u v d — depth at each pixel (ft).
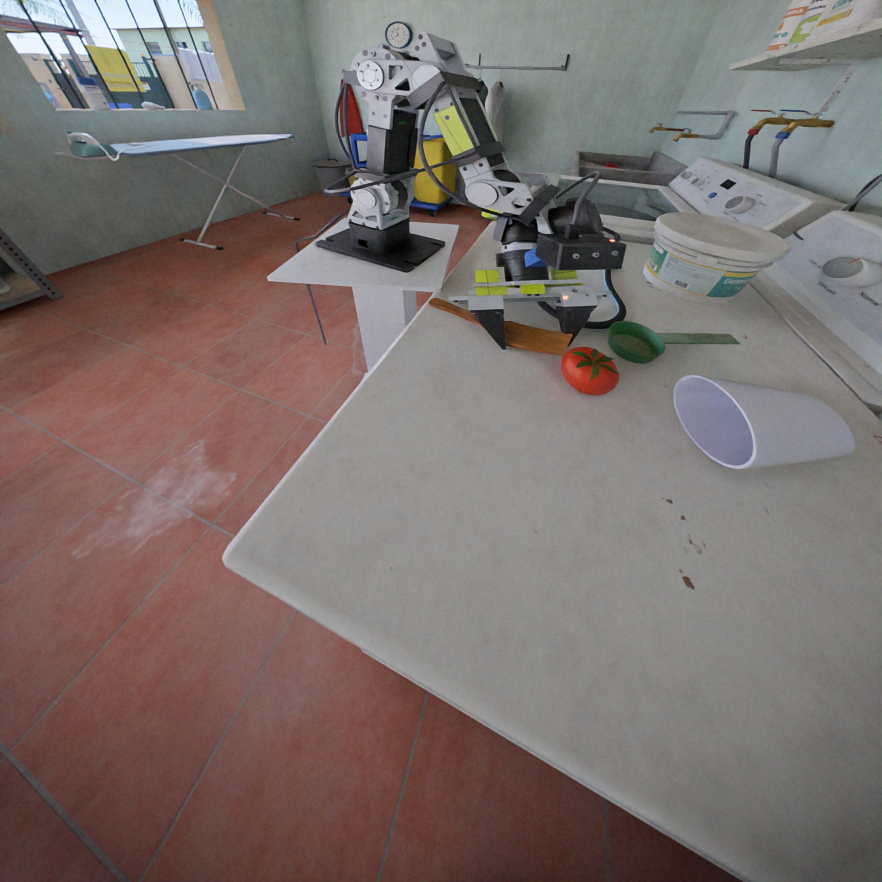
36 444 2.868
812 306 1.536
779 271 1.812
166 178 6.675
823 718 0.491
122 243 6.255
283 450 2.927
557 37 7.161
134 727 1.626
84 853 1.354
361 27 8.405
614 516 0.722
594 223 1.163
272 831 1.413
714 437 0.903
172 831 1.403
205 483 2.650
